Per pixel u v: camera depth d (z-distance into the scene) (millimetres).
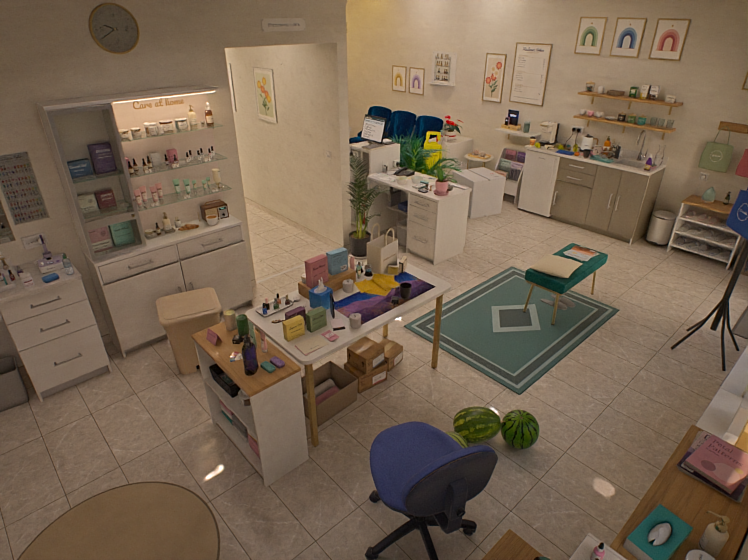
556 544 2533
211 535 2567
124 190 3646
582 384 3629
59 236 3528
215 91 3923
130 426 3246
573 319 4386
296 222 6172
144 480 2872
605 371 3760
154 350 3976
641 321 4368
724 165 5148
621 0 5414
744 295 4773
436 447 2473
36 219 3384
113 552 2478
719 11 4804
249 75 5849
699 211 5525
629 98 5515
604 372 3749
